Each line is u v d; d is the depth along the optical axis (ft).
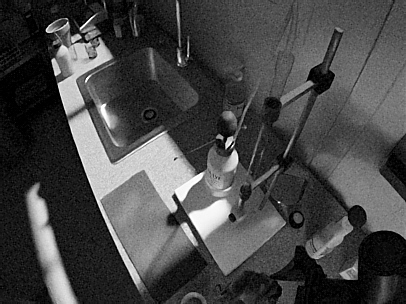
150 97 3.666
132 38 3.673
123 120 3.394
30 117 6.713
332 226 1.549
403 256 0.528
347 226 1.395
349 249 1.859
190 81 3.026
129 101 3.616
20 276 4.042
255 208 2.024
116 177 2.241
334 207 2.096
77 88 2.981
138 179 2.224
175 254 1.854
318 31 1.681
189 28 3.354
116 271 4.383
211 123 2.644
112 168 2.296
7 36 5.258
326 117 2.025
